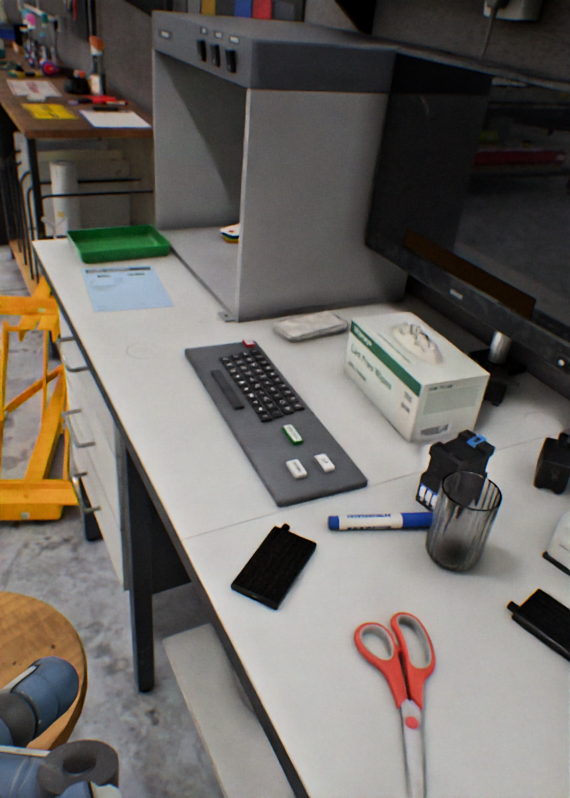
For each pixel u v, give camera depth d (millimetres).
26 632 942
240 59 1013
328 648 641
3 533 1919
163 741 1449
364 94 1094
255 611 670
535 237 876
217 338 1160
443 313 1353
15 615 964
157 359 1078
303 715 580
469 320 1288
